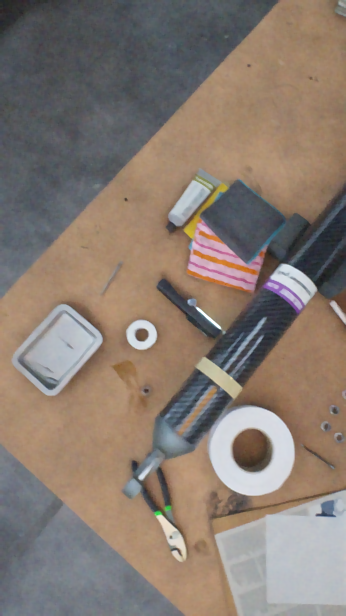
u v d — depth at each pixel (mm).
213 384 710
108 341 852
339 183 930
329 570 766
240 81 980
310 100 972
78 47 2061
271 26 1012
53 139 1957
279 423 772
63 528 1618
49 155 1940
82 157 1940
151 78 2030
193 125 955
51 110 1988
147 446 811
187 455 809
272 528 779
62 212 1883
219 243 865
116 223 904
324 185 929
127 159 1941
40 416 820
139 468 739
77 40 2069
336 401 833
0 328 854
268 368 845
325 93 976
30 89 2009
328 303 874
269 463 758
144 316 863
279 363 847
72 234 898
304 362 848
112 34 2079
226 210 873
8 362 841
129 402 828
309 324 864
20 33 2073
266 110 965
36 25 2084
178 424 697
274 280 763
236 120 959
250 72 985
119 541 776
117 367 841
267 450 807
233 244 846
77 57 2049
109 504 789
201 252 864
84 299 869
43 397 828
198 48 2068
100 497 791
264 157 941
